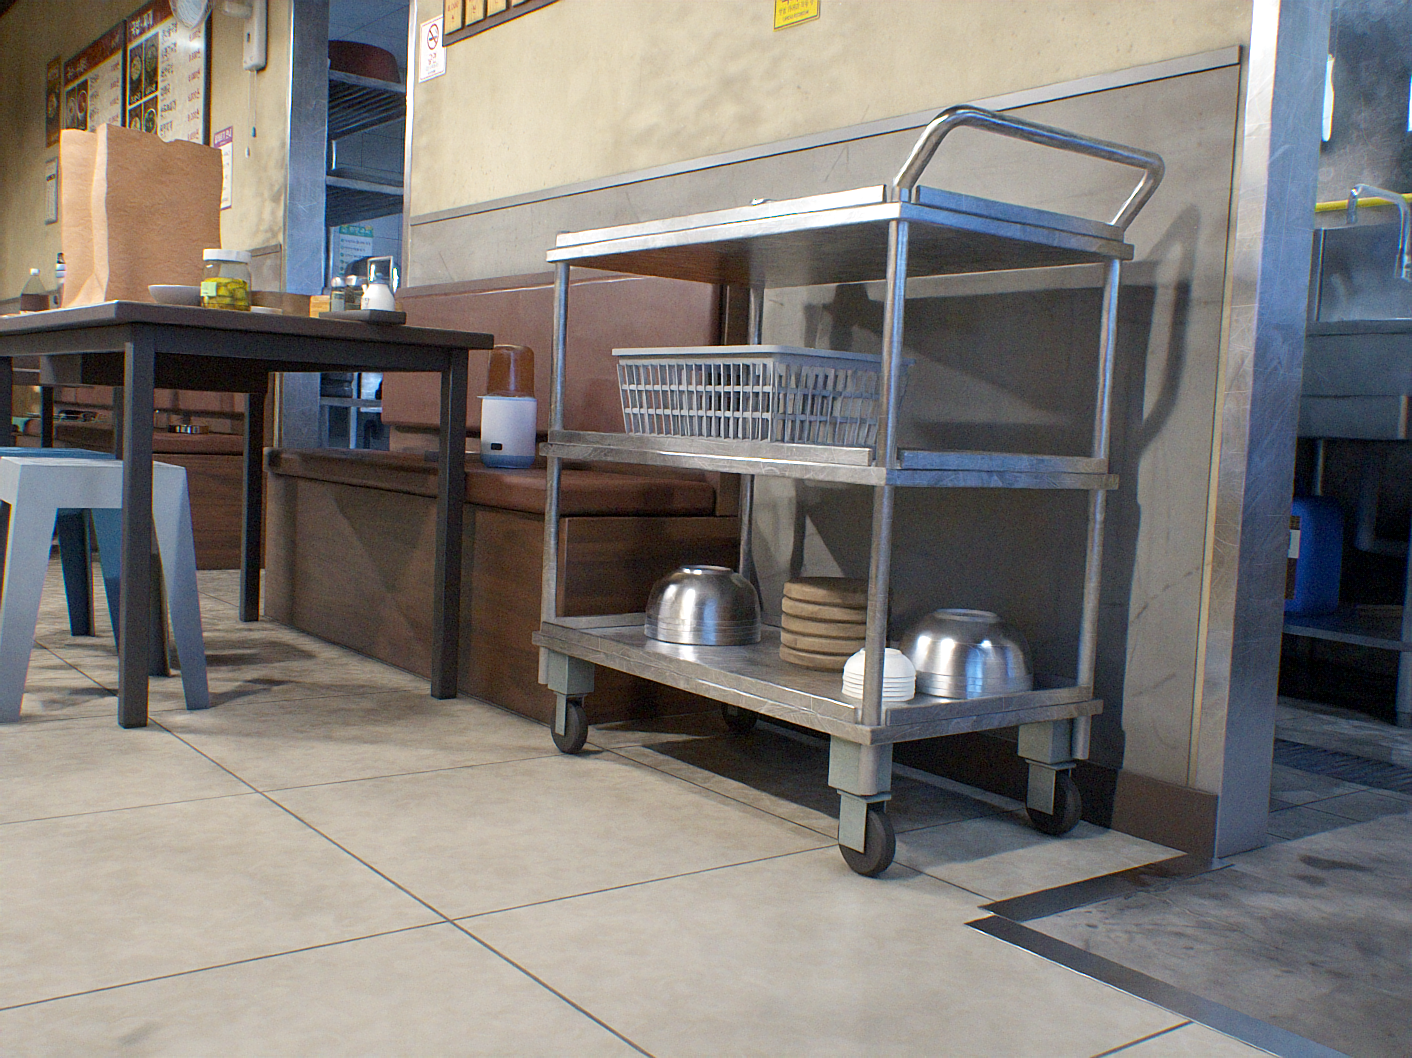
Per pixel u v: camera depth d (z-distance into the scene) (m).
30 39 7.678
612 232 2.152
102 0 6.488
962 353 2.272
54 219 7.232
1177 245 1.954
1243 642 1.907
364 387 7.676
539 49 3.345
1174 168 1.957
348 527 3.269
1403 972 1.528
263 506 4.756
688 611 2.290
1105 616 2.052
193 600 2.544
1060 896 1.719
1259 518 1.905
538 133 3.350
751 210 1.882
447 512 2.703
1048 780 1.981
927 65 2.336
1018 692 1.948
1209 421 1.915
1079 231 1.862
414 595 2.990
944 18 2.305
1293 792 2.314
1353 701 3.200
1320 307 3.707
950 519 2.295
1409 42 3.570
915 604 2.359
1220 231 1.901
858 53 2.468
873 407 2.437
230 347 2.430
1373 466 3.288
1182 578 1.950
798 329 2.595
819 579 2.182
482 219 3.569
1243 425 1.875
